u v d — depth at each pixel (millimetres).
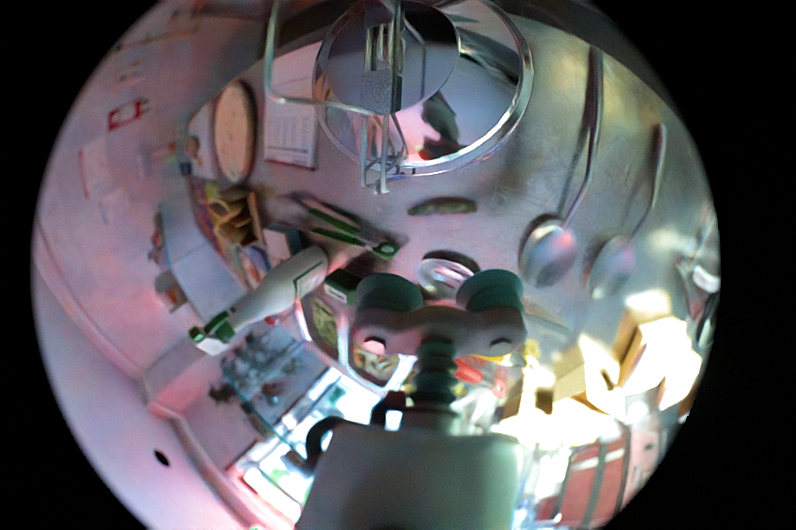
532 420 202
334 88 75
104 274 530
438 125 70
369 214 261
